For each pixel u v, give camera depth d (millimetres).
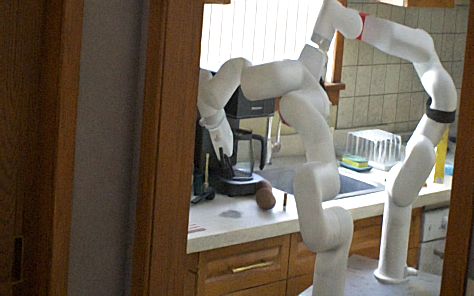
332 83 5079
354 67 5187
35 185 2978
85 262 3053
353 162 4853
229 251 3923
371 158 5074
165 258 3120
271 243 4071
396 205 4072
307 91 3541
